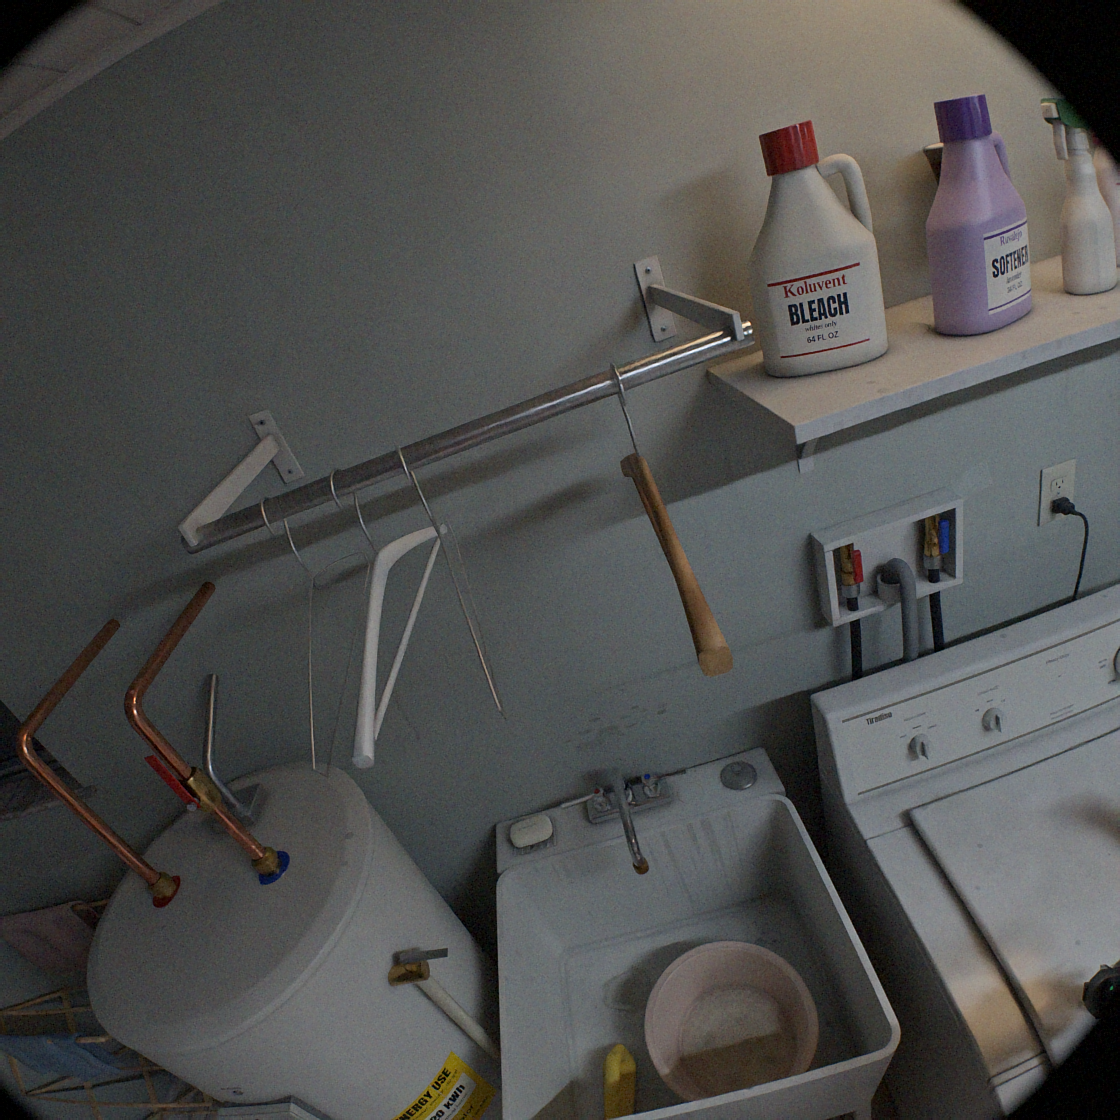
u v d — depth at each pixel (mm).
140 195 729
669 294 731
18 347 807
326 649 1088
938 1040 814
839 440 943
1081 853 774
